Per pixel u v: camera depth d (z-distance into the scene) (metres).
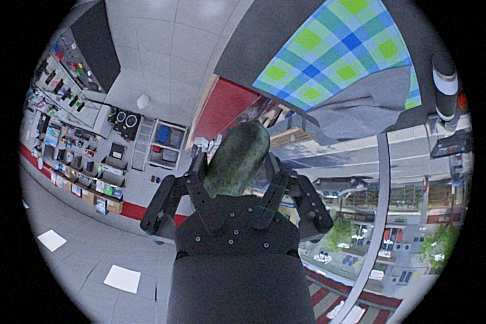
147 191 2.943
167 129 3.130
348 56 0.172
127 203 2.607
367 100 0.244
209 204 0.086
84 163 2.013
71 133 1.735
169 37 0.871
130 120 2.624
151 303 0.804
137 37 0.766
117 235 2.023
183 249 0.062
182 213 3.299
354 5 0.071
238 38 0.203
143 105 1.899
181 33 0.846
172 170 3.109
